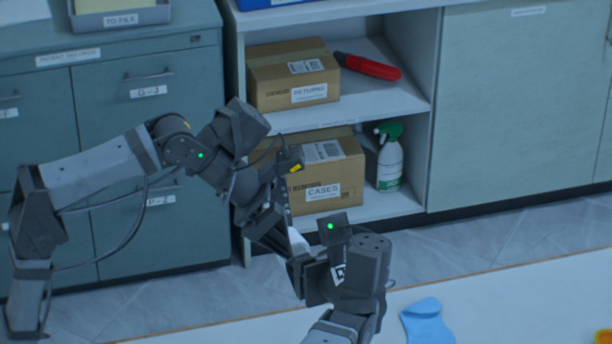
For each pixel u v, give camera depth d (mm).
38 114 3044
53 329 3359
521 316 2121
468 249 3678
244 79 3171
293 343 2060
